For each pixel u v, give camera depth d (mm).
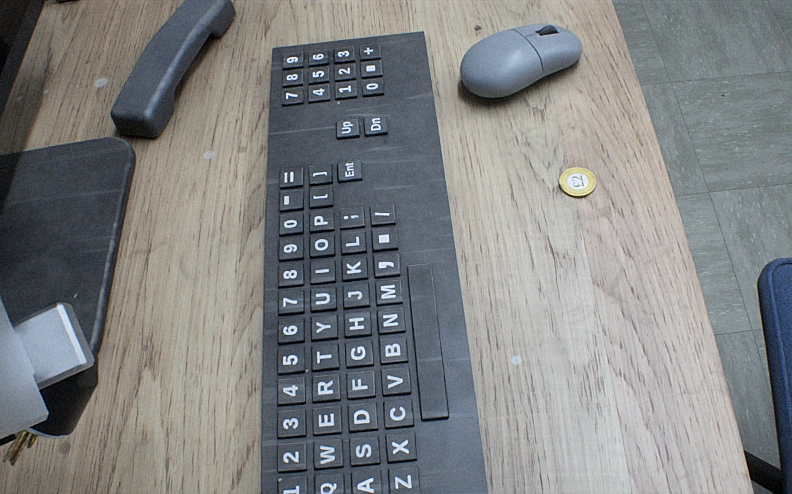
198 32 743
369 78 703
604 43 708
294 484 497
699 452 492
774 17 1734
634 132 645
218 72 757
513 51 660
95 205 665
